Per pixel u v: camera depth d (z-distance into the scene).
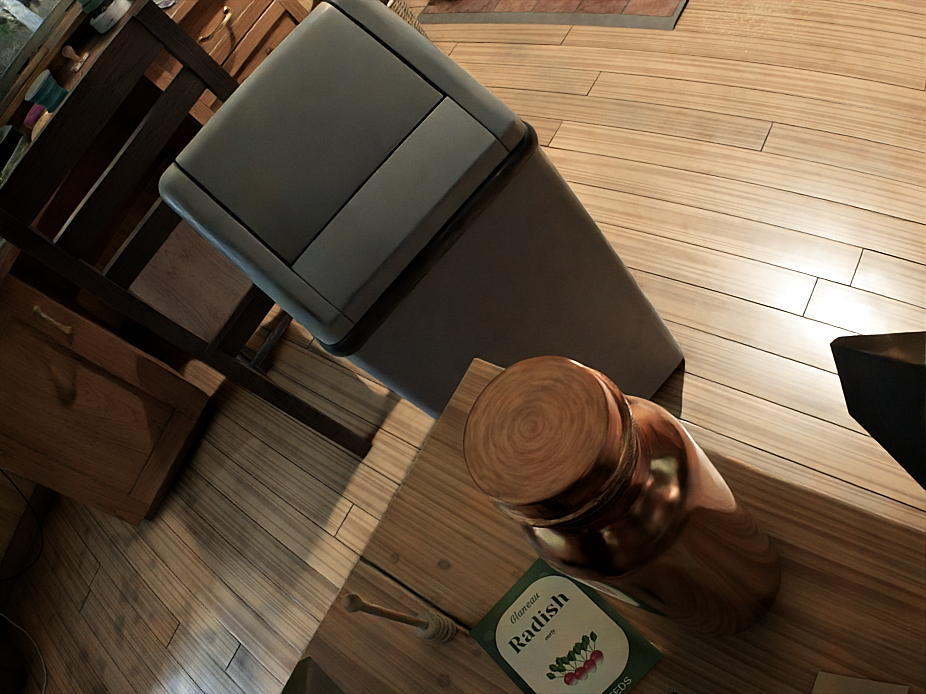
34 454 1.588
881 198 1.282
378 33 0.860
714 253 1.429
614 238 1.570
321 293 0.876
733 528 0.324
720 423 1.273
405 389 1.002
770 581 0.403
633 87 1.742
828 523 0.429
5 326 1.469
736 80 1.590
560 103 1.841
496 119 0.878
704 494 0.284
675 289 1.441
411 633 0.545
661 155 1.605
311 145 0.863
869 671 0.372
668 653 0.445
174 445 1.873
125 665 1.741
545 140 1.806
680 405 1.329
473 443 0.260
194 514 1.849
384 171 0.872
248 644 1.570
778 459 1.188
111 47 0.975
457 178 0.879
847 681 0.374
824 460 1.143
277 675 1.493
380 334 0.929
